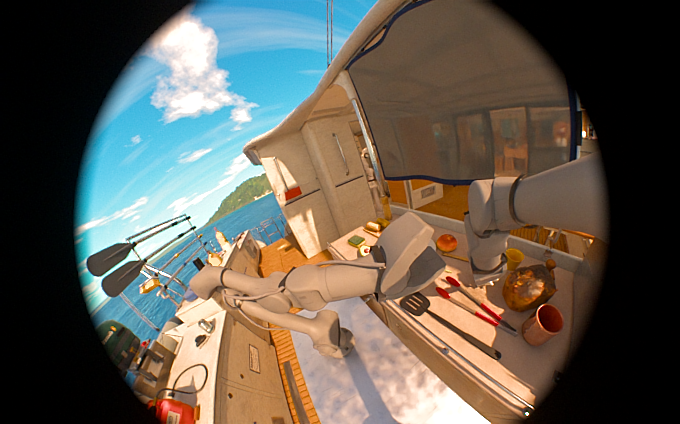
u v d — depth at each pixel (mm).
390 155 814
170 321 1325
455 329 266
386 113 668
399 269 183
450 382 251
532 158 205
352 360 309
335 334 306
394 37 318
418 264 235
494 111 261
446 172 544
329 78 766
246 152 1710
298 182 2137
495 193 102
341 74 704
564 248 542
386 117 683
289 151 1947
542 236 864
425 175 711
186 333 592
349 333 383
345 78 714
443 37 205
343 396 217
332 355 328
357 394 216
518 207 64
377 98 640
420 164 708
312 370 299
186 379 275
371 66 528
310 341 396
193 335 579
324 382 261
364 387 230
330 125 1746
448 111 388
